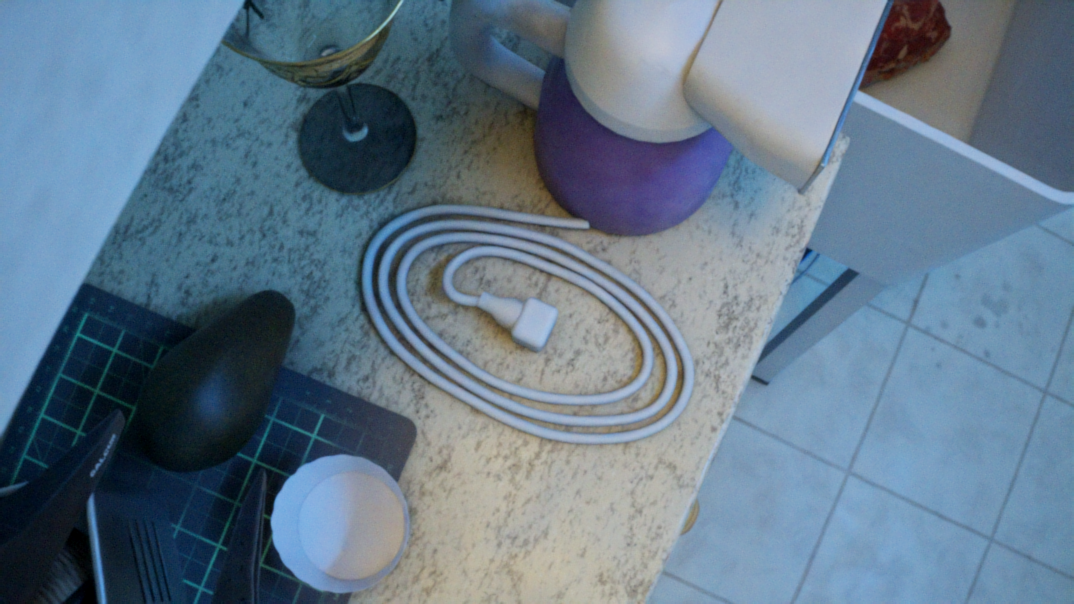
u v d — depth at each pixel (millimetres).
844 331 1577
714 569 1503
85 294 638
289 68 475
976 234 821
